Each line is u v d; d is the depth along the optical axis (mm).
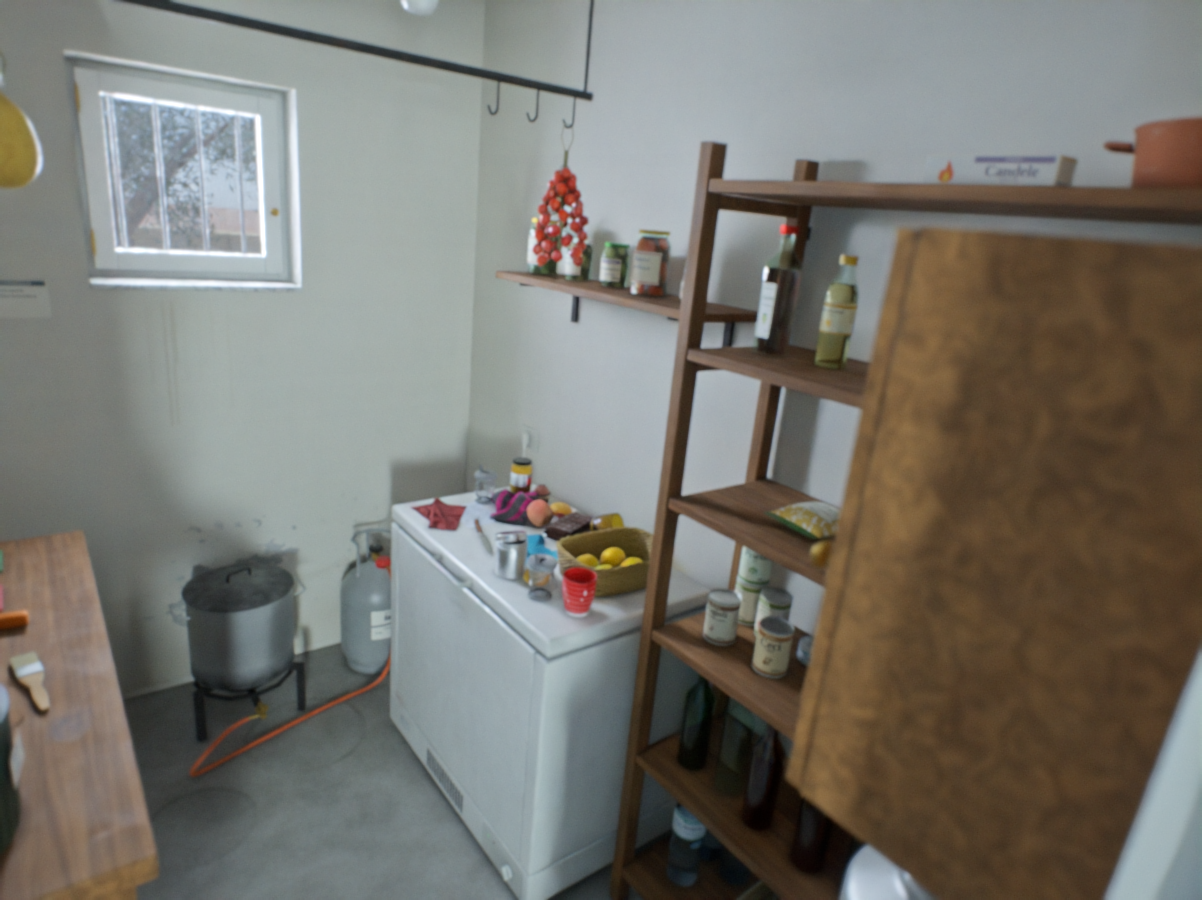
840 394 1292
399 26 2559
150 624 2644
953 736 589
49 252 2169
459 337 3043
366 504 3011
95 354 2309
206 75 2293
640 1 2072
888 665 629
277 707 2695
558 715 1807
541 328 2655
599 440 2456
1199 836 377
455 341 3037
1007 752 556
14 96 2025
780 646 1609
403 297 2850
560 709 1805
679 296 2068
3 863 1044
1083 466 494
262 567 2633
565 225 2024
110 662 1496
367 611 2824
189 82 2365
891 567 616
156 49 2180
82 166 2266
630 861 2019
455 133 2785
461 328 3036
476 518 2353
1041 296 502
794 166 1661
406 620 2405
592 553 2123
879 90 1545
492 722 1989
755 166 1821
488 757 2033
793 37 1695
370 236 2708
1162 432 457
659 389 2193
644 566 1959
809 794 714
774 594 1782
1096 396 483
